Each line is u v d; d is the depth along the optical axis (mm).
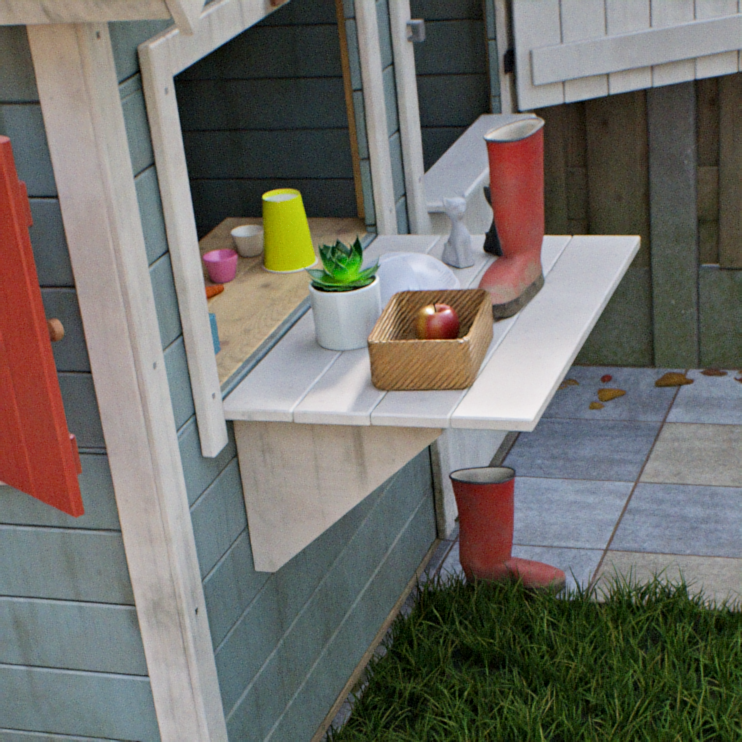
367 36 2905
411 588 3400
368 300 2595
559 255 2892
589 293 2724
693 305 4196
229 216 4231
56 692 2592
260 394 2515
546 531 3640
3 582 2519
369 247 3010
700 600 3260
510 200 2639
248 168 4156
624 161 4101
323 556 2950
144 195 2258
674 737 2912
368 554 3159
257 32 3987
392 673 3196
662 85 3766
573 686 3085
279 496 2598
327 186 4119
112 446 2331
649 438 3965
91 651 2534
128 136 2208
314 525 2605
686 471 3810
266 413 2470
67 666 2561
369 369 2553
